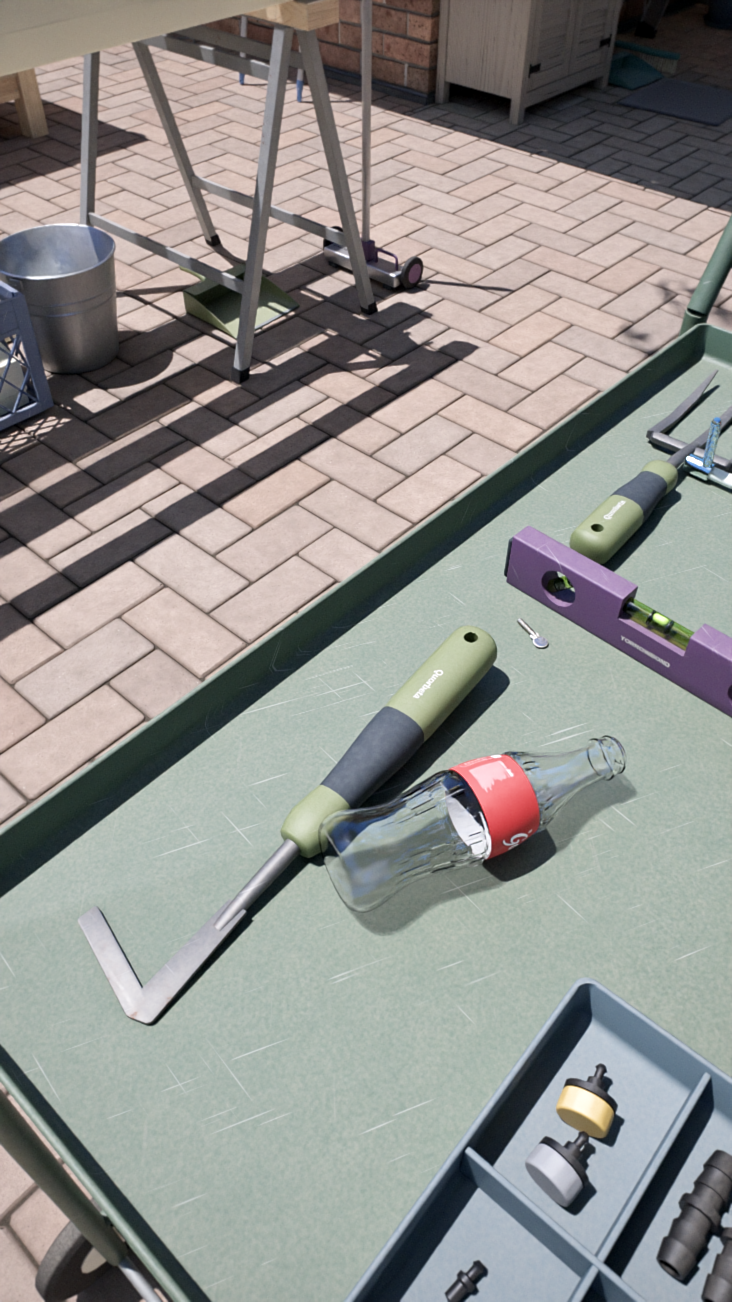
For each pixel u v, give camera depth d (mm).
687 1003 456
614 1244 383
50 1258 919
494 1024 449
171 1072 434
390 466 2052
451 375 2304
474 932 481
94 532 1899
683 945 476
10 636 1692
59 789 504
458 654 566
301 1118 420
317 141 3417
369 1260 383
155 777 548
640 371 805
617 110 3646
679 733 570
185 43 2054
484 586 660
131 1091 428
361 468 2041
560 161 3284
